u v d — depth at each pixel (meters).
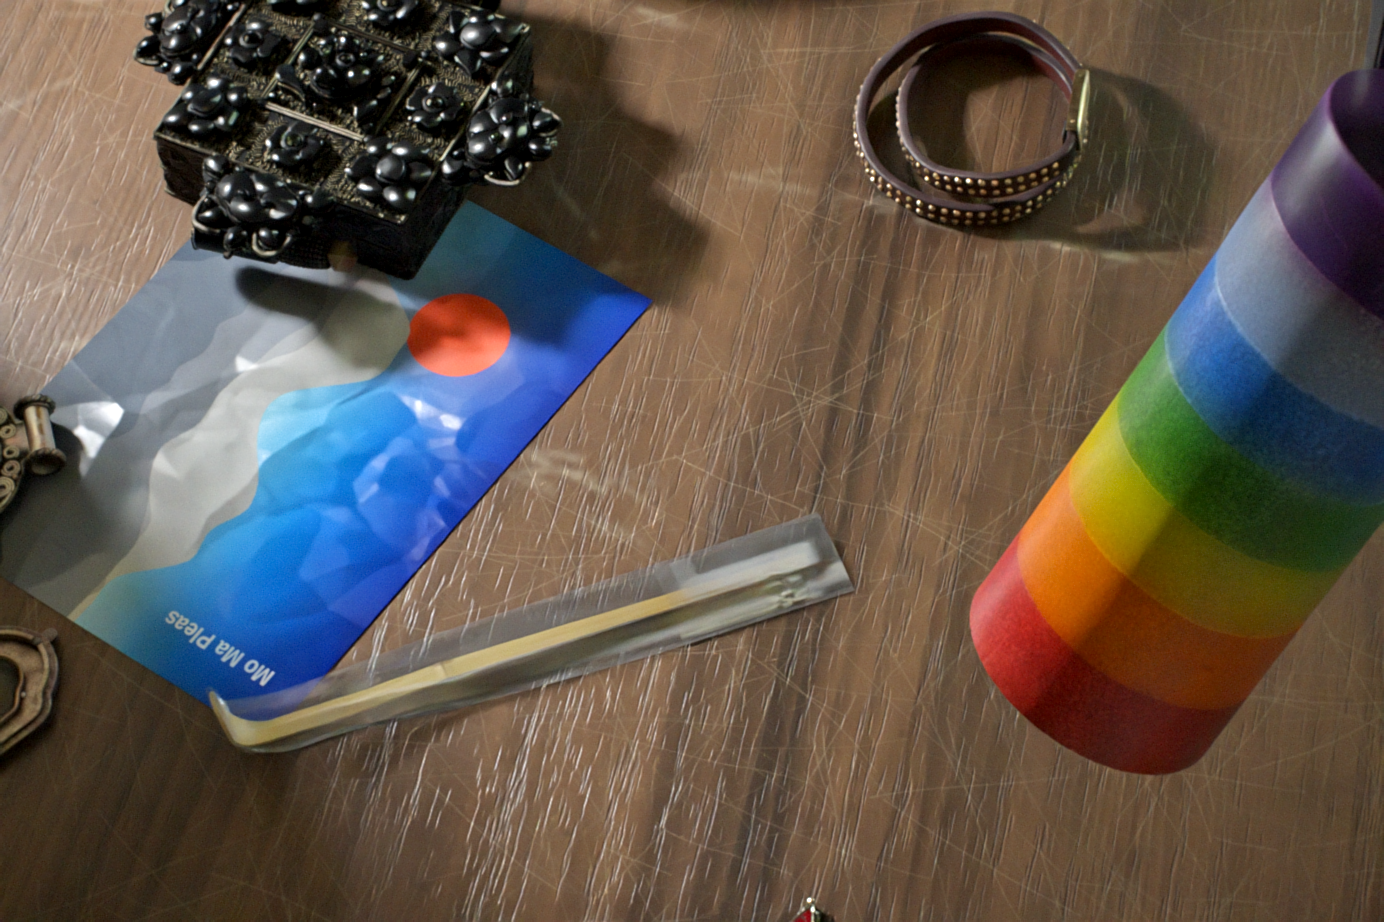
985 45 1.053
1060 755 0.916
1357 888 0.892
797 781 0.914
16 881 0.902
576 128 1.044
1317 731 0.918
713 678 0.932
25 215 1.030
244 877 0.901
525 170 1.000
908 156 1.026
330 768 0.919
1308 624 0.938
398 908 0.895
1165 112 1.042
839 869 0.899
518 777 0.916
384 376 0.992
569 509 0.965
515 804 0.912
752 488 0.967
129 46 1.067
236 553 0.959
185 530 0.963
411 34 1.032
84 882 0.902
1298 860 0.897
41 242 1.024
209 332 1.003
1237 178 1.027
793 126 1.042
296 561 0.957
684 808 0.910
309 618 0.946
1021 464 0.970
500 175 1.001
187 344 1.000
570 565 0.954
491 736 0.924
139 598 0.951
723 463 0.972
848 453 0.973
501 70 1.022
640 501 0.966
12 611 0.950
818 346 0.995
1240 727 0.920
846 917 0.891
